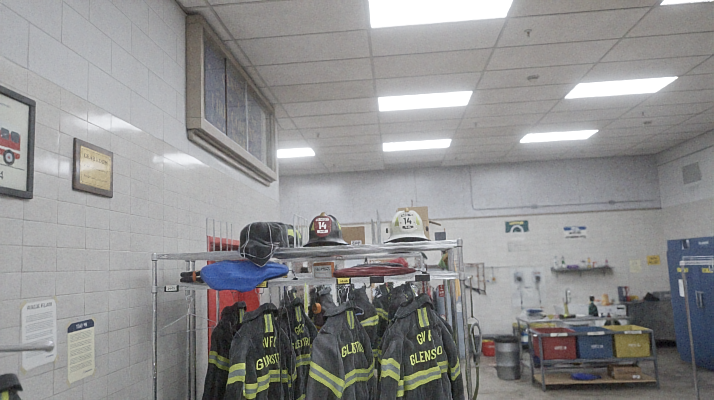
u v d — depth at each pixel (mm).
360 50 4933
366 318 5840
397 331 2869
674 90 6588
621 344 7063
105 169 2766
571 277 10639
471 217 10933
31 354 2162
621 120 7950
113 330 2797
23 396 2105
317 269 3306
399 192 11134
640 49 5211
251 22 4281
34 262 2211
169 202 3585
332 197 11241
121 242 2926
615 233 10668
